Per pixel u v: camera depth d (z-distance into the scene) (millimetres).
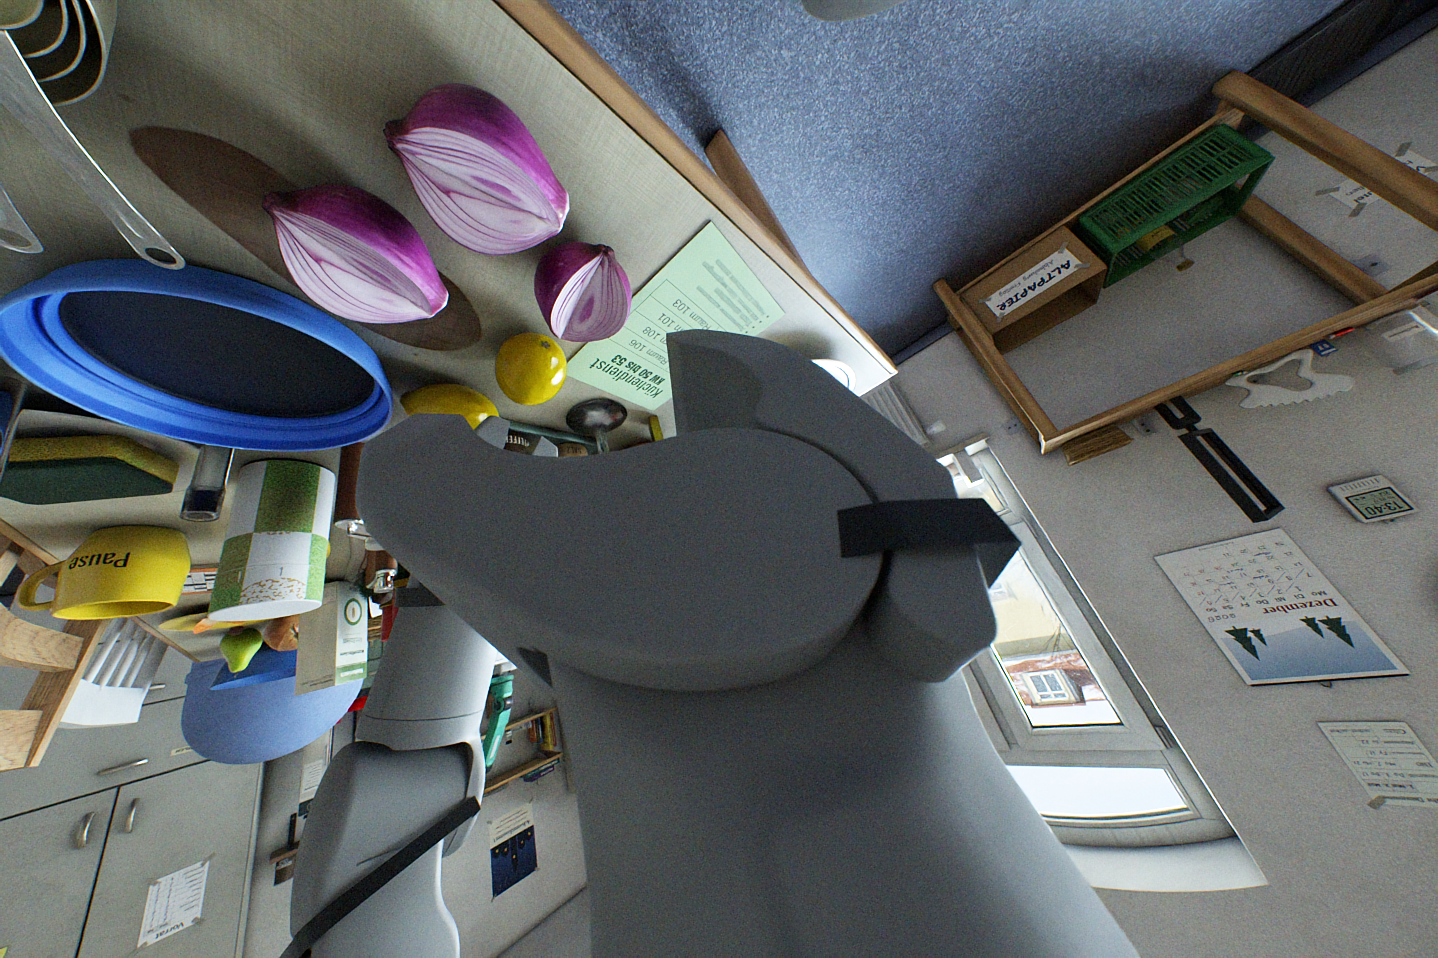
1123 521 1347
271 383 293
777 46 720
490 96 165
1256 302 1173
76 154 136
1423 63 997
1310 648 1054
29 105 124
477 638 226
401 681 201
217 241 206
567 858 2657
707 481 58
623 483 58
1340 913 987
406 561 51
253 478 363
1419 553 956
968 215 1240
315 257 191
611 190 242
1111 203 1202
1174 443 1275
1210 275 1244
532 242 211
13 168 161
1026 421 1532
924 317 1726
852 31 729
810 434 65
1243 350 1184
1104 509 1384
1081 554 1418
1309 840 1030
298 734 1208
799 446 63
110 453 277
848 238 1198
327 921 152
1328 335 956
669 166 238
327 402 329
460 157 169
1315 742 1038
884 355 547
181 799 1524
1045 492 1508
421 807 188
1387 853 950
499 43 170
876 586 51
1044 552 1656
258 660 943
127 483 296
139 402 264
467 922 2190
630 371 412
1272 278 1154
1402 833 939
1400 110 1017
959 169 1074
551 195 193
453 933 175
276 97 165
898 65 801
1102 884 1310
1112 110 1027
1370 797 974
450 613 220
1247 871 1129
